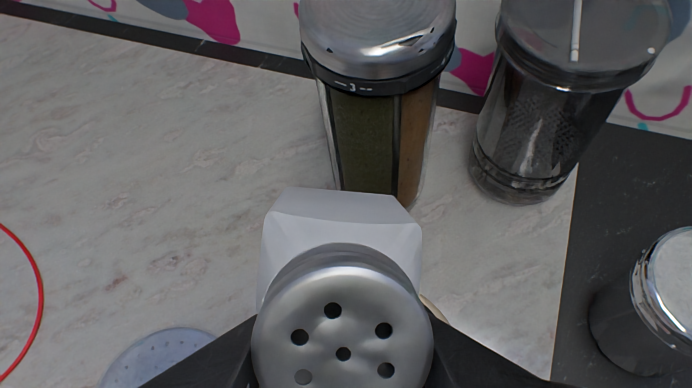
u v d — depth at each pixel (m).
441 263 0.358
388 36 0.222
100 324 0.350
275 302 0.101
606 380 0.315
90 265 0.372
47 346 0.345
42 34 0.496
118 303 0.357
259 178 0.401
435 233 0.369
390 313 0.103
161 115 0.437
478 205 0.378
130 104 0.446
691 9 0.305
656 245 0.263
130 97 0.450
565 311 0.337
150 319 0.350
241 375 0.099
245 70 0.457
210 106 0.439
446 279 0.352
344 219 0.135
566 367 0.320
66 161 0.419
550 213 0.372
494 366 0.097
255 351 0.103
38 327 0.350
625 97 0.381
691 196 0.373
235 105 0.438
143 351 0.277
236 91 0.446
